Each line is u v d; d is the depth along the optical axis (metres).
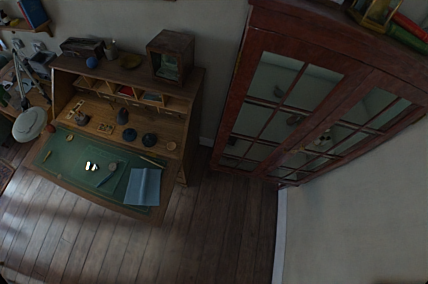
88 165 0.790
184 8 0.719
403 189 0.467
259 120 0.970
